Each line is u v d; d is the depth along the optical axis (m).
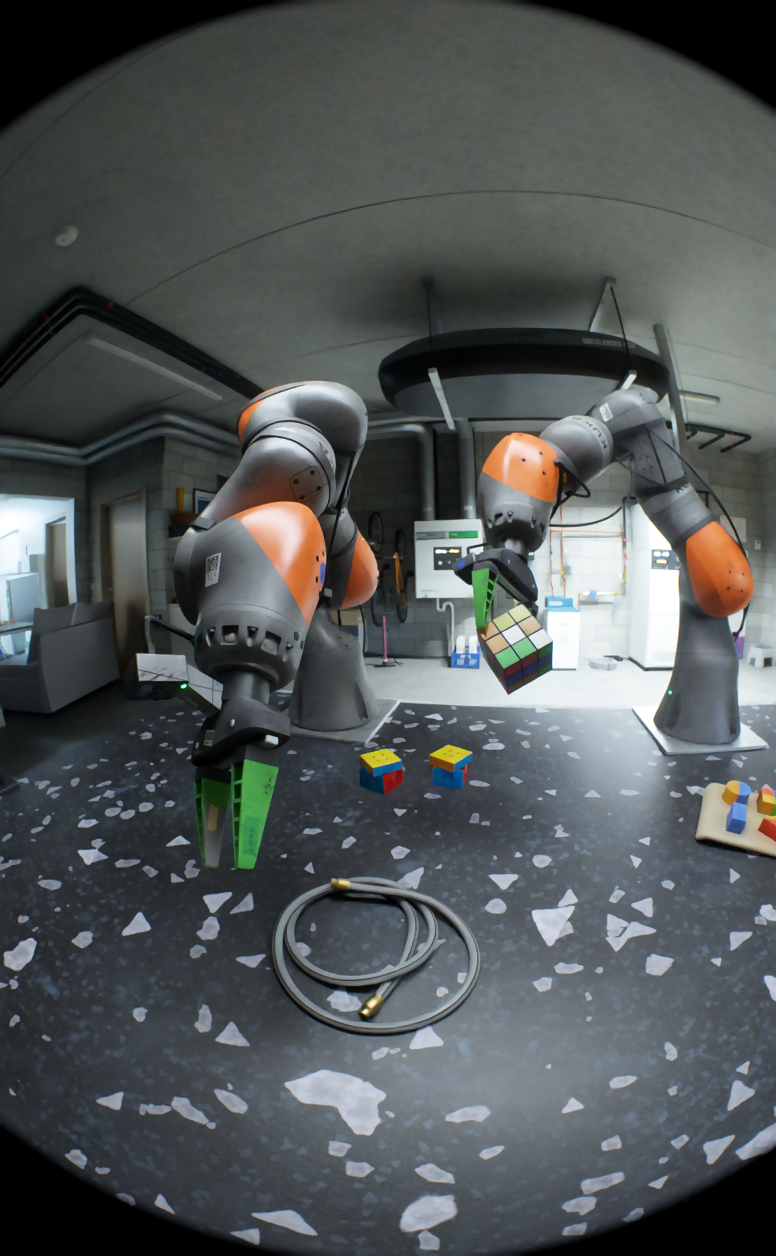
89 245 0.768
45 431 2.511
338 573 0.879
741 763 0.593
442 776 0.682
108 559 3.715
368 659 4.796
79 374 1.850
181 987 0.242
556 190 0.816
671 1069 0.118
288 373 2.672
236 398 2.999
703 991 0.189
